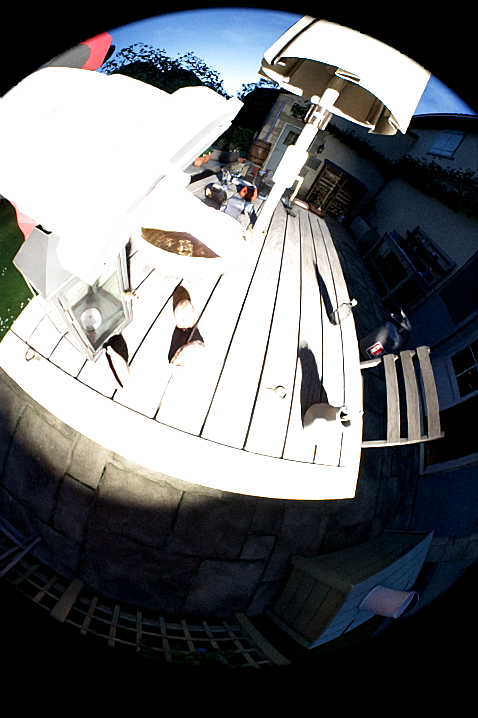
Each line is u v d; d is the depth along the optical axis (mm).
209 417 305
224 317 415
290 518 799
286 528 757
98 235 61
